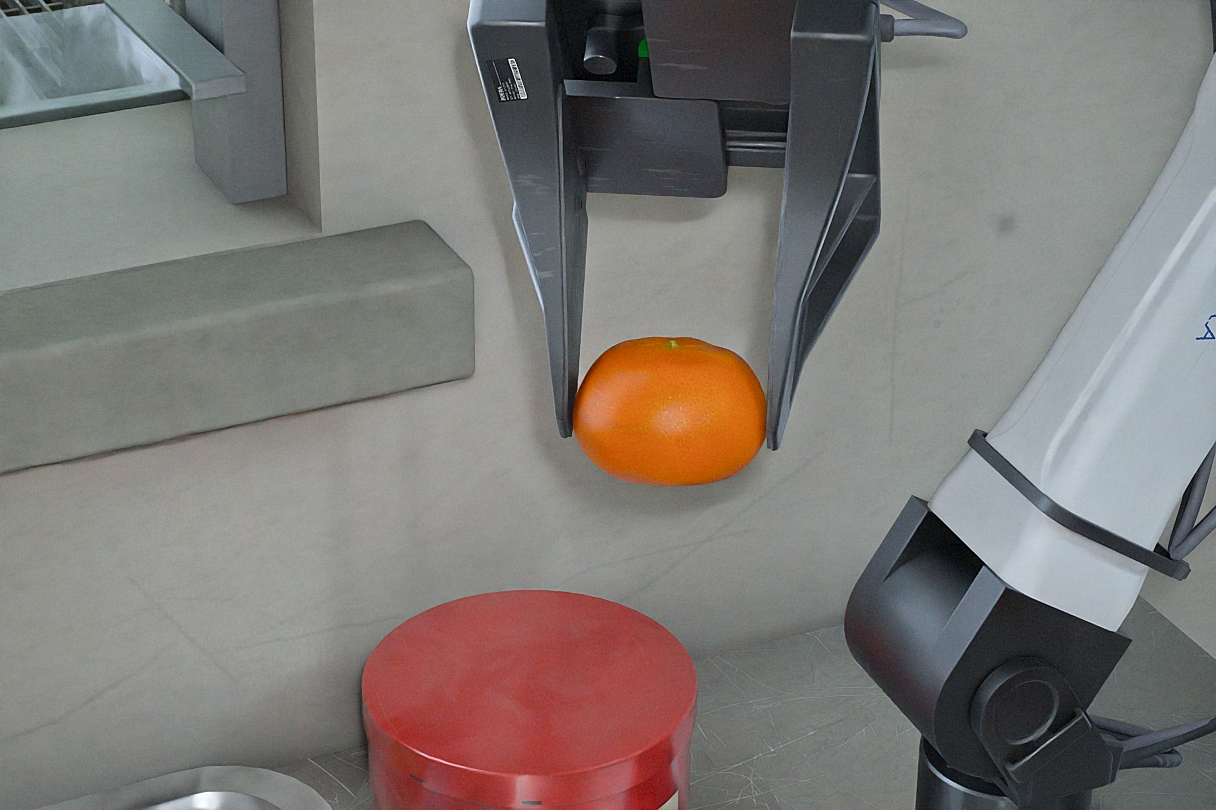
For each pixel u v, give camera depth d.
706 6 0.764
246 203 1.104
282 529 1.131
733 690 1.216
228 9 1.067
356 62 1.058
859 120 0.769
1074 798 1.045
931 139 1.184
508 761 1.043
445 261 1.062
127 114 1.177
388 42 1.060
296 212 1.097
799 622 1.265
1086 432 0.986
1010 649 0.997
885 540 1.039
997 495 1.006
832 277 0.827
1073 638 1.006
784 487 1.229
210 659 1.142
